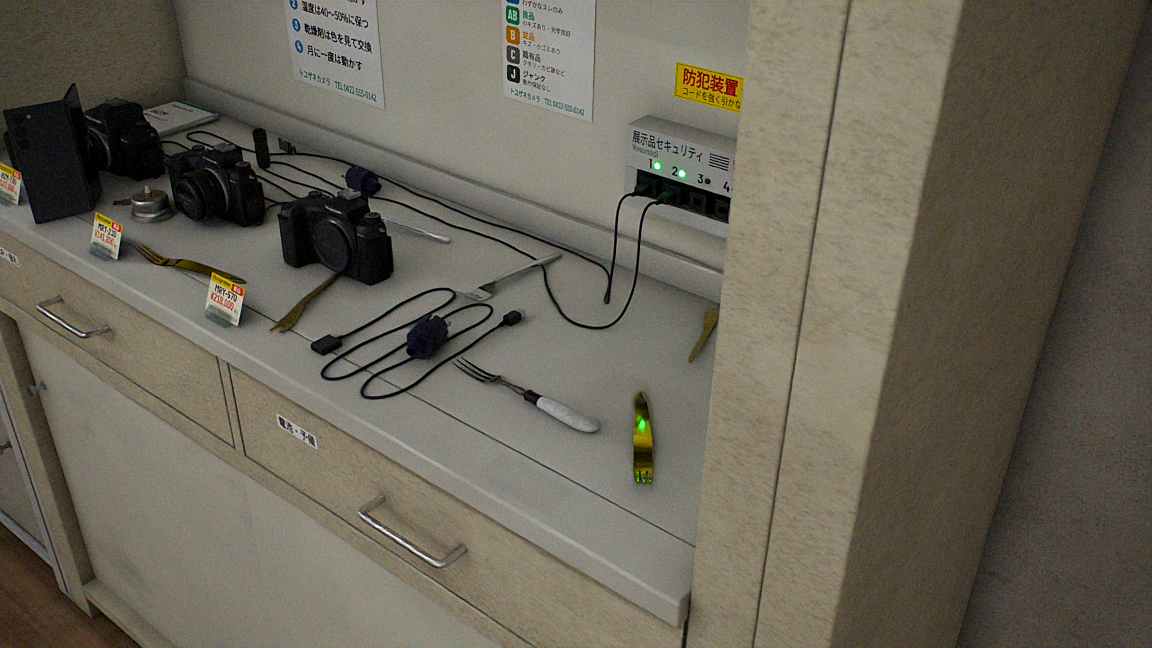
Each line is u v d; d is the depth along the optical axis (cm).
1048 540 113.4
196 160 140.5
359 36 148.2
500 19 129.8
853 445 67.1
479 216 144.2
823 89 58.4
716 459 75.5
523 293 125.6
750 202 64.6
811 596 75.0
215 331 117.2
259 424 121.3
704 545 80.1
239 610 156.6
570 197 134.4
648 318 120.9
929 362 70.8
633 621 89.9
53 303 143.8
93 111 150.4
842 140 58.9
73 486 183.7
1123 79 89.0
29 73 161.1
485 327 118.7
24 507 203.0
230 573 153.0
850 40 56.3
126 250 133.9
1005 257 77.8
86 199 142.5
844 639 78.7
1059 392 105.7
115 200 146.9
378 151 154.3
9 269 152.9
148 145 151.5
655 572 85.7
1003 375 92.7
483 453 98.8
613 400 106.6
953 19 52.4
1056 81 71.6
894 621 91.5
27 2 157.5
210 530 151.3
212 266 130.5
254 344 115.0
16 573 210.8
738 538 77.4
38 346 166.2
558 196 135.7
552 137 132.2
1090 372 102.9
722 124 115.0
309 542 127.8
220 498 144.2
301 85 161.9
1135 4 82.4
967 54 55.0
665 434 101.8
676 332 118.3
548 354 114.0
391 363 112.0
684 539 89.1
